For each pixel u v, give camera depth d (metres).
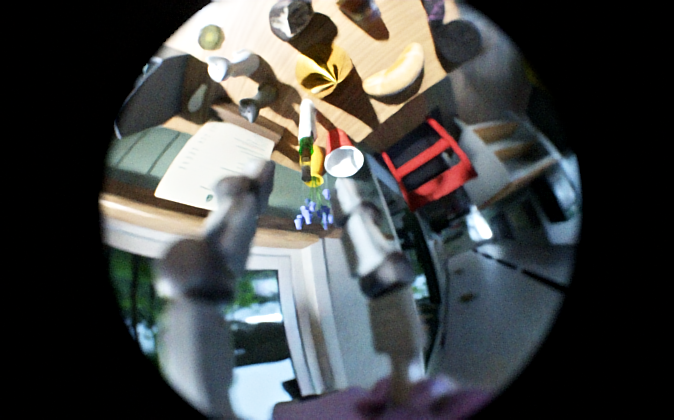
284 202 0.344
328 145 0.247
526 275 0.680
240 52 0.068
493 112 0.617
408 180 1.814
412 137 1.086
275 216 0.306
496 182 0.602
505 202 2.122
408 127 0.555
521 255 1.270
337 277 0.361
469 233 6.028
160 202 0.103
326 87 0.104
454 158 1.100
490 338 0.429
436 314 1.105
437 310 1.188
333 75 0.082
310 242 0.305
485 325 0.644
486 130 0.656
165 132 0.112
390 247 0.702
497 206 2.709
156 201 0.096
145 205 0.062
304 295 0.310
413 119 0.508
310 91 0.155
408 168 0.585
